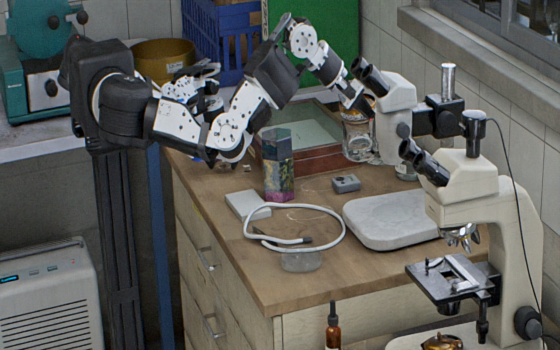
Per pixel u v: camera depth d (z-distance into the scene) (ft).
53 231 11.560
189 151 6.564
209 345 9.109
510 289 6.752
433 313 7.612
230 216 8.103
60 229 11.589
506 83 7.505
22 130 9.172
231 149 6.477
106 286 7.510
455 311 6.677
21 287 9.549
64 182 11.421
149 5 11.134
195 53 9.857
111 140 6.504
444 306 6.652
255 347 7.619
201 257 8.317
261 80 6.511
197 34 10.612
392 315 7.460
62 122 9.321
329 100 10.028
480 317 6.510
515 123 7.763
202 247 8.772
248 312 7.650
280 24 6.578
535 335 6.735
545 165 7.469
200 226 8.721
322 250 7.636
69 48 6.891
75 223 11.645
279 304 7.019
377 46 9.904
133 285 7.491
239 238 7.790
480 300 6.440
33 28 9.207
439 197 6.248
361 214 7.864
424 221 7.775
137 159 11.712
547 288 7.758
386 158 7.640
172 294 12.493
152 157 9.591
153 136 6.541
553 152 7.342
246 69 6.566
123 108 6.427
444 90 7.687
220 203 8.301
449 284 6.553
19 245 11.435
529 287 6.816
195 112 8.158
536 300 6.734
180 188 9.259
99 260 11.929
